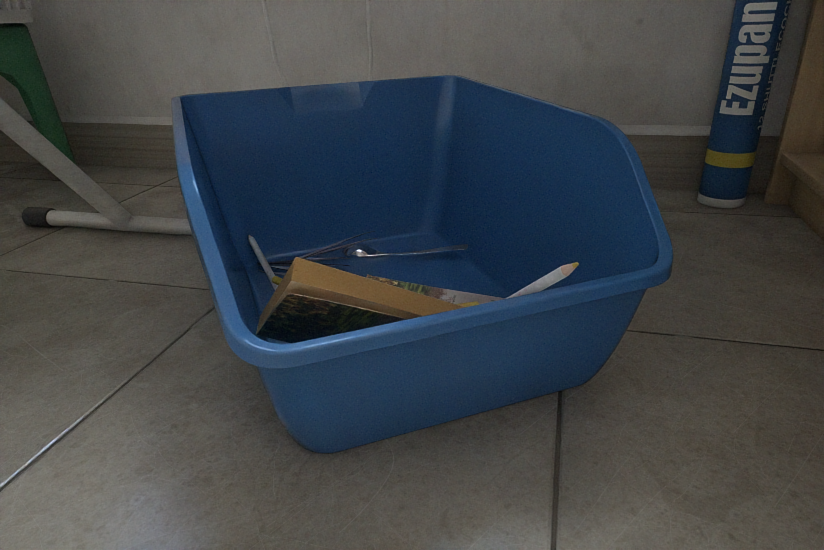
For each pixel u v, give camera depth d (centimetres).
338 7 107.0
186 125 61.3
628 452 45.4
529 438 47.1
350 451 46.4
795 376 53.7
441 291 63.4
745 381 53.2
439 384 44.6
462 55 105.0
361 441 45.9
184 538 39.5
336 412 42.4
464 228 80.2
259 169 77.4
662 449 45.6
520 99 66.7
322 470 44.7
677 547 37.7
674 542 38.0
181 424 50.2
